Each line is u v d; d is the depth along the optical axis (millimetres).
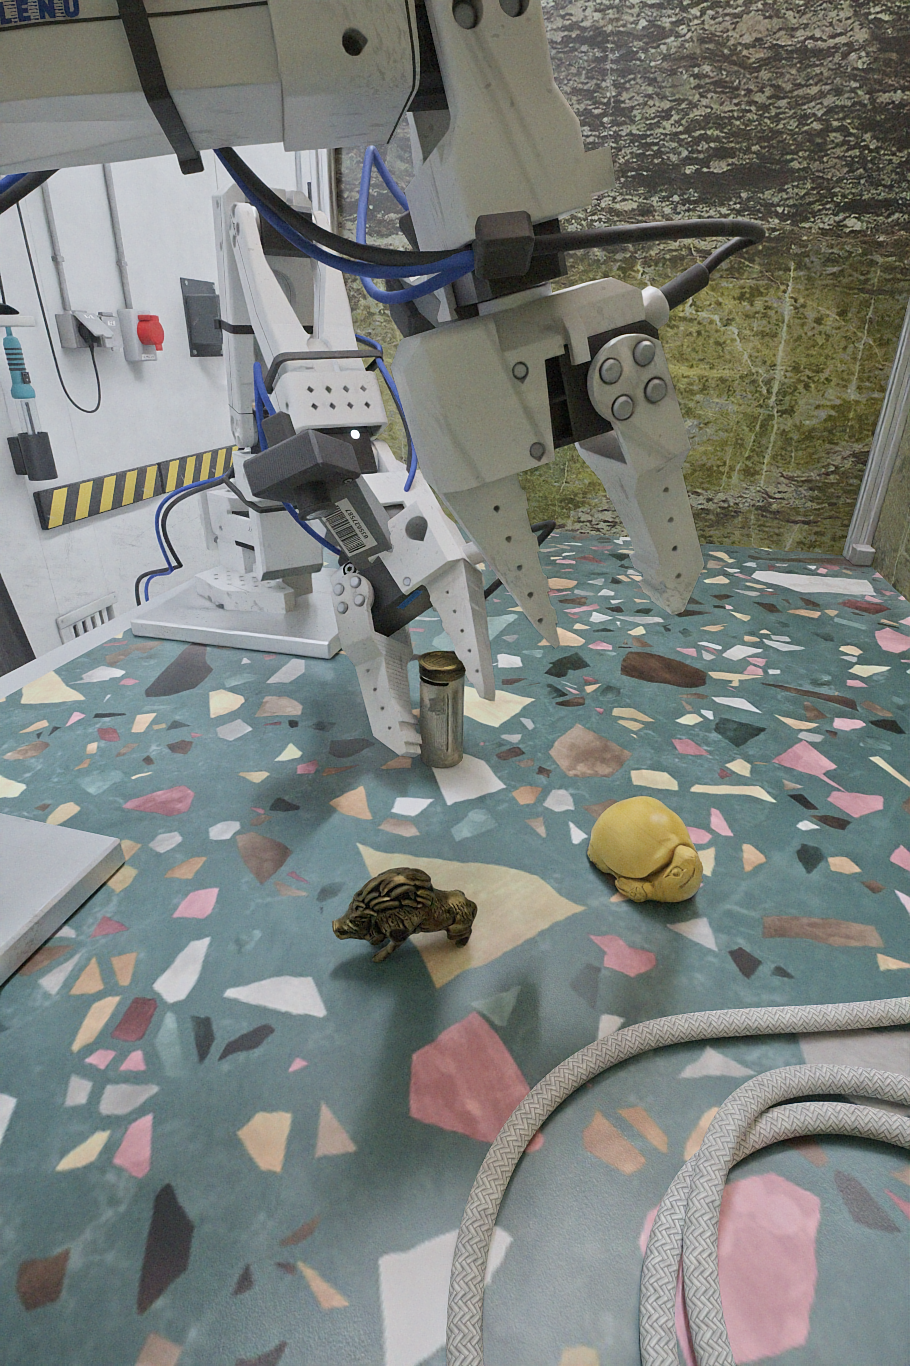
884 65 529
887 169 559
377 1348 136
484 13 128
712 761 343
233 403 420
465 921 226
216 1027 204
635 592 582
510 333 167
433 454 177
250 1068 192
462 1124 179
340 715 380
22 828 266
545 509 763
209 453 2390
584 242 147
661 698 405
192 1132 176
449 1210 160
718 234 153
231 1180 165
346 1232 156
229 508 497
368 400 356
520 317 168
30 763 331
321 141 163
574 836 289
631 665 447
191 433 2308
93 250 1783
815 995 217
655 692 412
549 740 359
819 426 660
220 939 235
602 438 214
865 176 565
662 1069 194
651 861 246
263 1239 154
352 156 653
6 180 189
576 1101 185
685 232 148
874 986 220
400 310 221
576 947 235
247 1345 136
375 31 125
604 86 582
